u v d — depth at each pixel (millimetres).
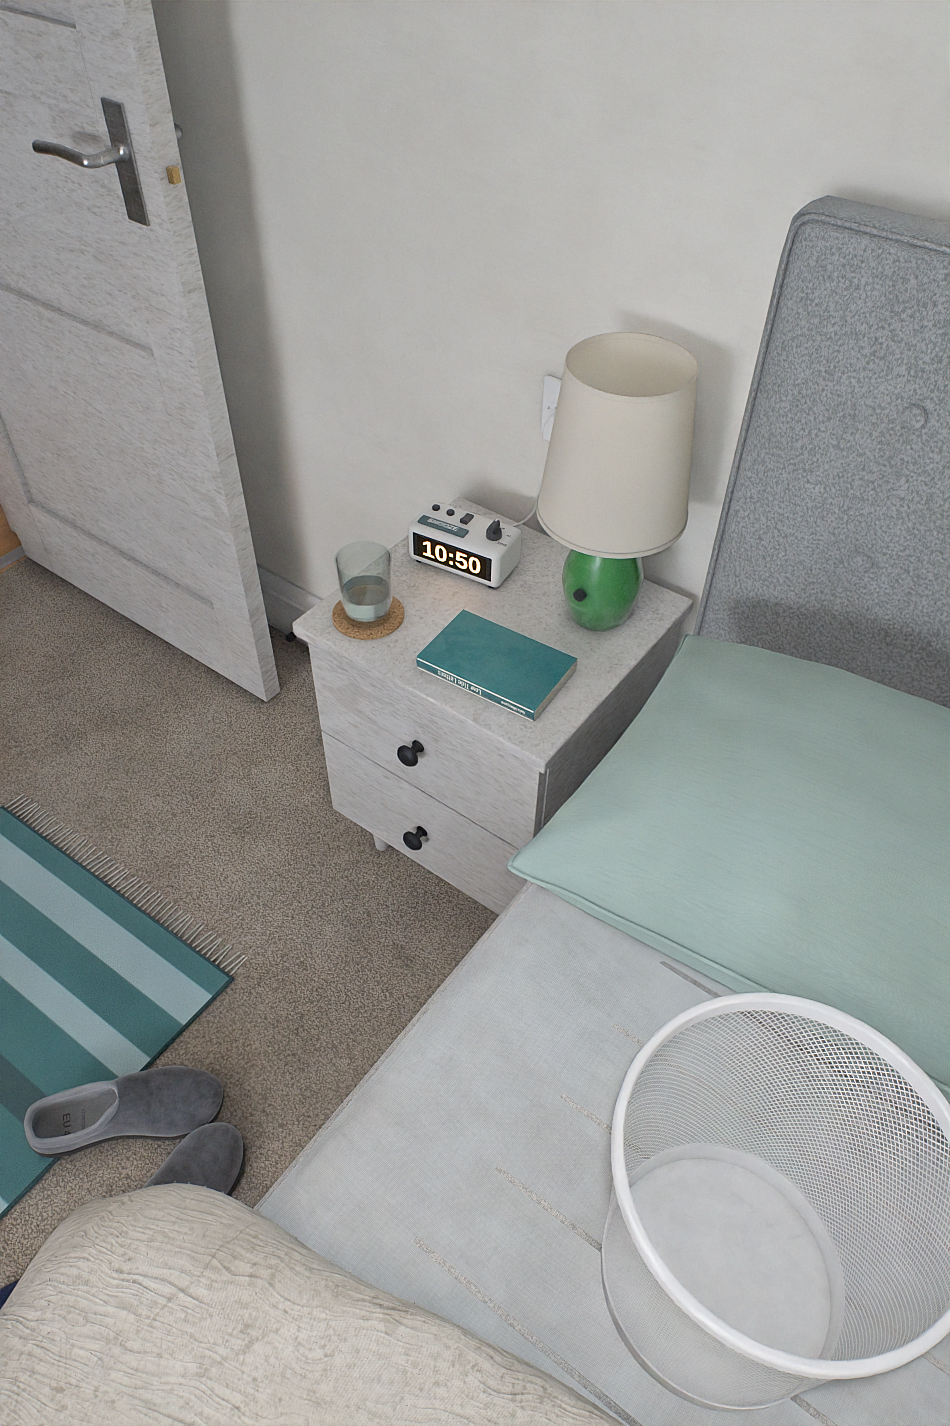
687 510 1236
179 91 1458
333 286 1502
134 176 1322
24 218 1564
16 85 1366
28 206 1539
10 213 1580
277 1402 675
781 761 925
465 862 1502
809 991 838
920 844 860
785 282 999
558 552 1481
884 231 916
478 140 1211
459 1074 894
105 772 1909
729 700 1011
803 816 878
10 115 1434
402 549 1483
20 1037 1539
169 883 1739
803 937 833
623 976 965
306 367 1648
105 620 2206
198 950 1651
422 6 1153
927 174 946
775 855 861
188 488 1719
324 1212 814
